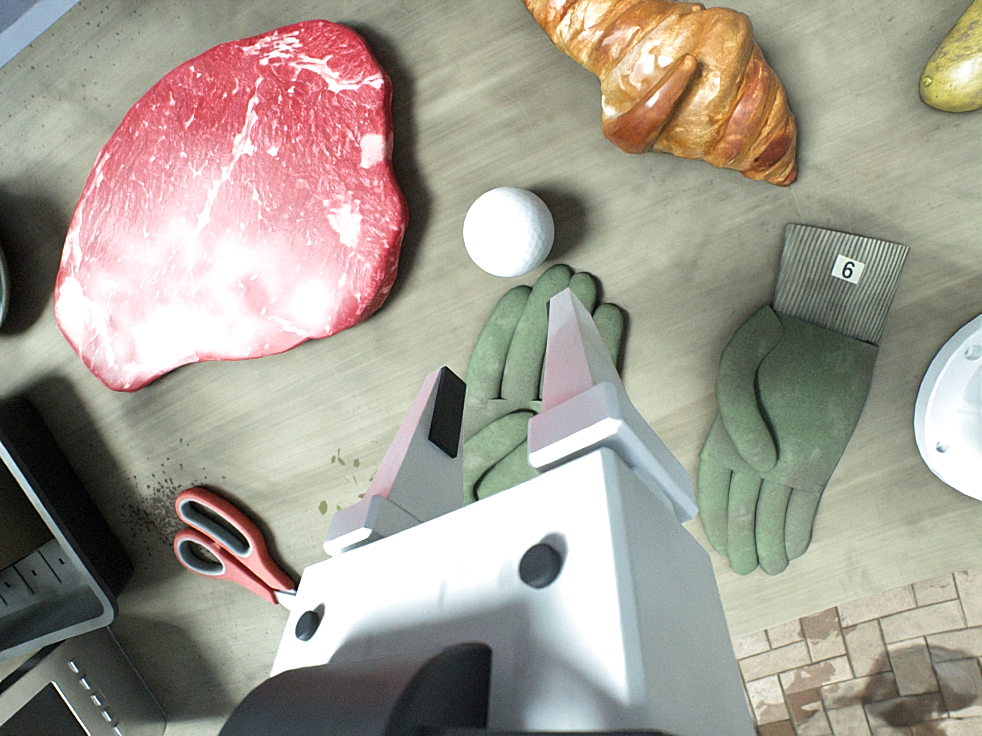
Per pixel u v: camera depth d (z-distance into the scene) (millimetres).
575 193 230
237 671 355
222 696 368
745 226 222
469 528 74
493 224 199
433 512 122
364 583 83
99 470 320
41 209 272
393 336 262
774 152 184
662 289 236
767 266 225
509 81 220
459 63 221
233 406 287
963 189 201
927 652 1192
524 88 220
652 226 229
